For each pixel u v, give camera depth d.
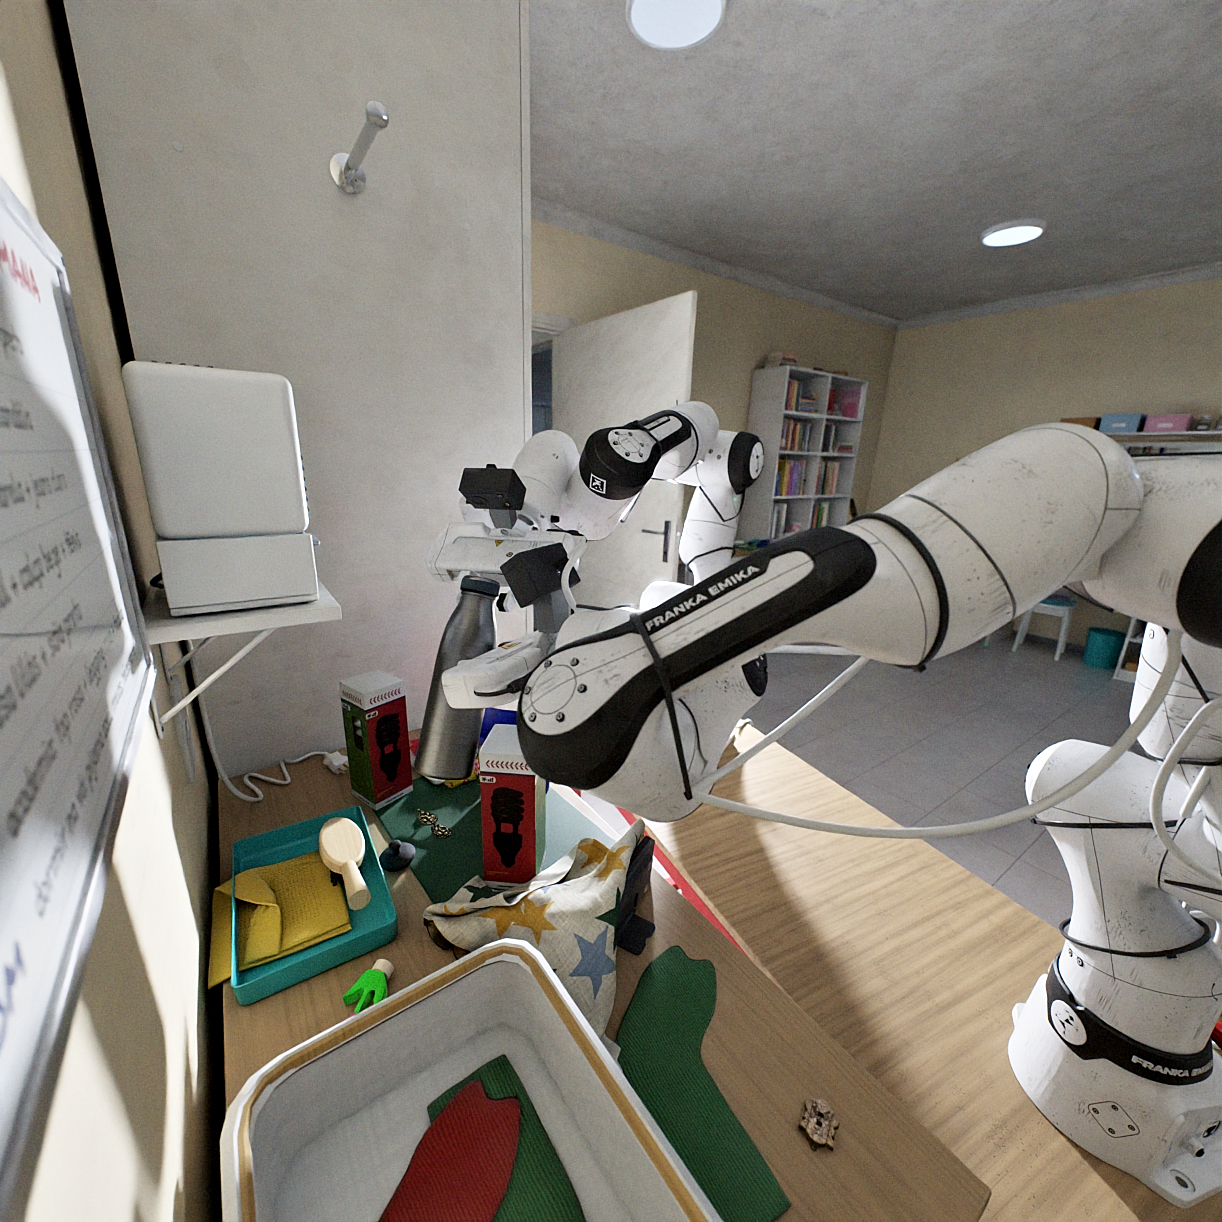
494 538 0.700
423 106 0.804
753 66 1.832
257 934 0.565
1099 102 1.959
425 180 0.829
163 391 0.453
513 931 0.553
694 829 0.984
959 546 0.322
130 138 0.643
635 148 2.338
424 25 0.780
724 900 0.827
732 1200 0.380
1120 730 2.985
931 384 4.887
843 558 0.318
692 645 0.322
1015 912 0.821
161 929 0.400
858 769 2.528
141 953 0.338
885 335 4.987
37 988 0.170
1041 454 0.322
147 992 0.336
